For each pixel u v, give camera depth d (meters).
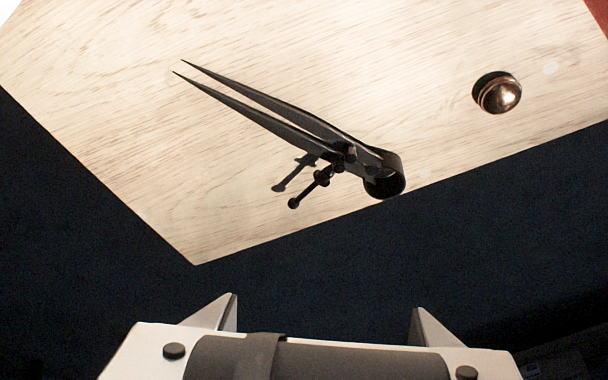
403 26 0.349
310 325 2.423
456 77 0.386
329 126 0.402
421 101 0.400
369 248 2.008
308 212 0.485
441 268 2.179
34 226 1.714
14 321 2.164
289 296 2.207
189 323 0.186
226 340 0.121
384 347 0.152
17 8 0.306
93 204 1.665
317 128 0.399
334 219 1.852
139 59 0.346
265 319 2.335
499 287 2.372
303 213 0.485
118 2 0.313
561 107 0.419
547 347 2.436
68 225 1.728
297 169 0.442
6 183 1.551
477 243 2.071
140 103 0.374
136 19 0.324
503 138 0.439
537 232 2.067
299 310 2.306
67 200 1.638
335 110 0.399
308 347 0.120
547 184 1.840
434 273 2.202
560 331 2.889
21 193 1.591
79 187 1.601
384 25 0.347
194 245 0.504
